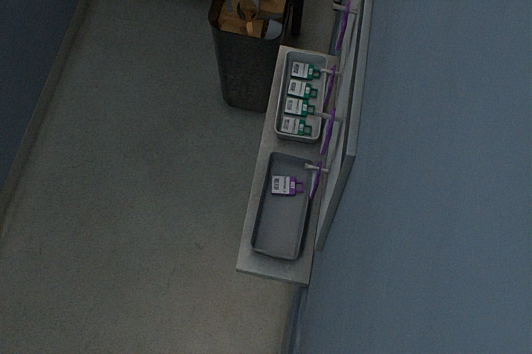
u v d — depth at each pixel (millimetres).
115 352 1869
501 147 159
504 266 143
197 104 2290
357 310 379
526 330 125
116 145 2196
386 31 473
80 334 1889
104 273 1980
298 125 1114
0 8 1799
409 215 265
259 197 1025
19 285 1951
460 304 172
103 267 1989
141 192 2116
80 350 1868
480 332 152
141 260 2005
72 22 2335
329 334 529
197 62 2378
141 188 2123
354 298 402
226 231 2064
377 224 354
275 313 1944
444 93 236
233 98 2214
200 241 2044
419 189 253
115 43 2403
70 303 1932
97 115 2250
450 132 216
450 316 179
